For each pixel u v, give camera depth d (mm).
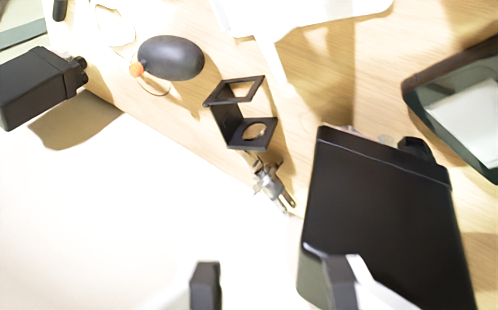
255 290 264
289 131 277
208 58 297
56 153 364
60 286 249
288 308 255
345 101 237
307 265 141
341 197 162
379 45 208
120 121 424
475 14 174
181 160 377
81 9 382
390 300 76
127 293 251
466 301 118
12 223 288
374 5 197
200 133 347
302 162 282
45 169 343
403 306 73
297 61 246
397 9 194
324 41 228
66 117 418
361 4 200
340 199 161
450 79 173
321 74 239
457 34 182
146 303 83
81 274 258
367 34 210
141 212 313
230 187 352
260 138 256
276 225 318
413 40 196
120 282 257
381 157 184
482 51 164
